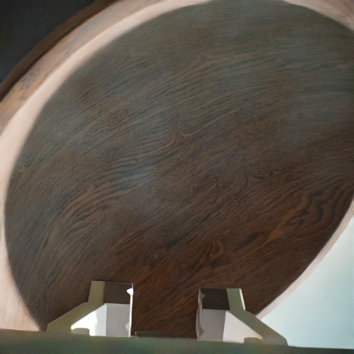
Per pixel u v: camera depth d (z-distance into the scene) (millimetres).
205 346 73
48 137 341
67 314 219
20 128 311
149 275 419
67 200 376
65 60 256
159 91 363
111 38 305
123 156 378
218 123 394
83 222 389
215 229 425
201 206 420
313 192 409
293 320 564
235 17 327
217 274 427
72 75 315
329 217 408
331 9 304
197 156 403
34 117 317
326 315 587
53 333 195
